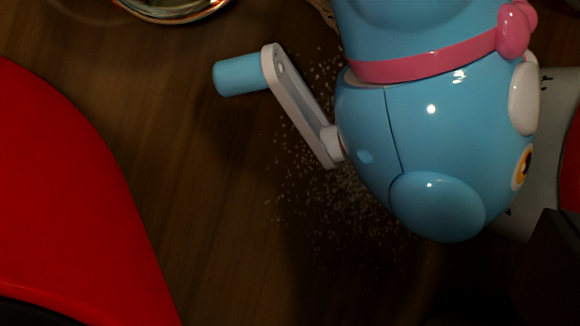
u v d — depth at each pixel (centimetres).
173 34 30.2
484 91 28.9
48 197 18.6
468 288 39.6
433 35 28.3
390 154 29.4
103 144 27.9
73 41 28.3
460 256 39.1
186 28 30.4
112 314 15.6
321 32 33.6
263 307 33.6
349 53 30.4
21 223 16.7
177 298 31.5
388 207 31.4
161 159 30.5
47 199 18.5
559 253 10.5
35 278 15.0
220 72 29.7
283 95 29.8
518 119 29.5
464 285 39.5
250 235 32.9
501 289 40.8
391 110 29.0
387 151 29.4
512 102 29.4
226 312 32.7
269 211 33.2
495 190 30.2
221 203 32.0
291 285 34.2
